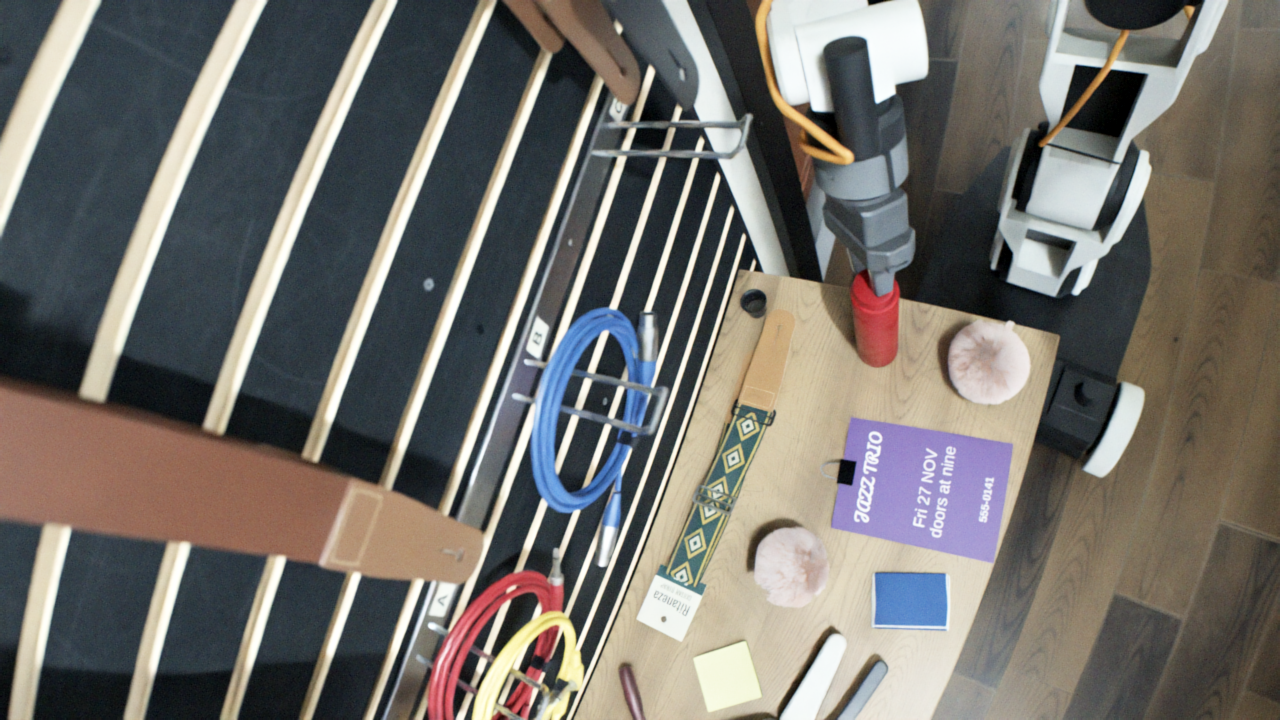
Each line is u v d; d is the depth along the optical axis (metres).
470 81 0.385
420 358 0.452
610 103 0.491
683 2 0.553
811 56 0.378
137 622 0.362
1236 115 0.777
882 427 0.687
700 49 0.607
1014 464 0.584
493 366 0.536
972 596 0.606
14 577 0.297
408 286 0.419
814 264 1.125
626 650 0.887
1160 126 0.881
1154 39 0.429
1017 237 0.775
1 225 0.235
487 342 0.498
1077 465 1.020
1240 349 0.800
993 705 1.094
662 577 0.858
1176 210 0.873
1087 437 0.897
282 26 0.283
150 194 0.277
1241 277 0.794
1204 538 0.840
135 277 0.302
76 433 0.229
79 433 0.230
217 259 0.317
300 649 0.470
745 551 0.795
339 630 0.495
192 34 0.255
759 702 0.759
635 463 0.776
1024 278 0.904
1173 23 0.839
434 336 0.474
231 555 0.396
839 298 0.734
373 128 0.350
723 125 0.431
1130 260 0.847
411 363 0.448
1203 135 0.824
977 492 0.609
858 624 0.691
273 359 0.367
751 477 0.799
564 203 0.504
